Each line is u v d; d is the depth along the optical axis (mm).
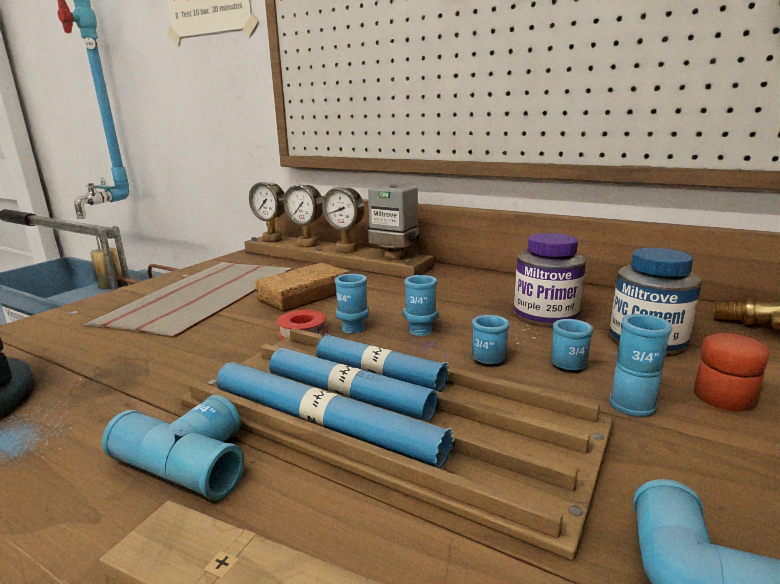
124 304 648
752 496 309
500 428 367
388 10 709
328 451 346
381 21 719
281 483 328
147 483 331
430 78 709
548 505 295
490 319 483
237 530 266
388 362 421
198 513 278
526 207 719
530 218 699
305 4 772
